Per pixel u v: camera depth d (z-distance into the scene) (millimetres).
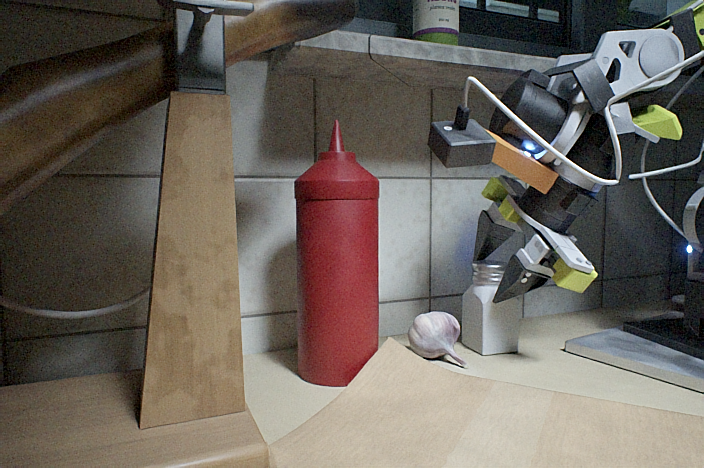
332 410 384
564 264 442
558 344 557
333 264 429
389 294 597
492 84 575
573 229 705
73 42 450
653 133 425
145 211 484
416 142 595
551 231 469
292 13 345
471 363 497
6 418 320
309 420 368
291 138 535
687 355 479
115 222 475
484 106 630
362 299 439
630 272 757
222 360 320
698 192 498
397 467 304
